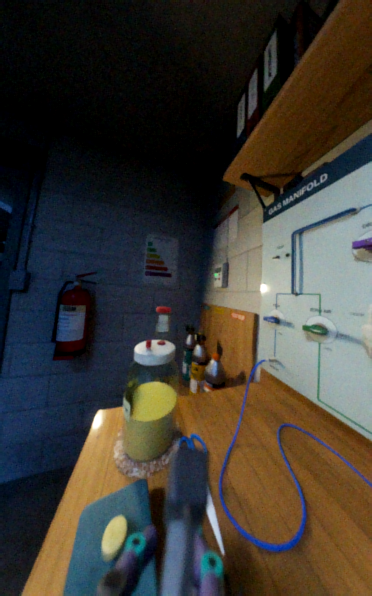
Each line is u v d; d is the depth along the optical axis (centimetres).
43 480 74.0
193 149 99.0
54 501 66.9
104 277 94.0
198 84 66.2
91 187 93.7
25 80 67.0
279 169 42.1
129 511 15.0
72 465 82.0
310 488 20.7
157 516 17.1
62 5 47.6
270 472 22.6
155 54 57.8
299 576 13.6
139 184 104.7
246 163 41.1
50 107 77.8
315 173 28.8
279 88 28.8
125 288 98.1
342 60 21.4
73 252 88.5
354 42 19.7
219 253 91.7
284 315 33.2
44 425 78.7
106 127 87.4
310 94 25.6
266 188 49.7
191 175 118.2
